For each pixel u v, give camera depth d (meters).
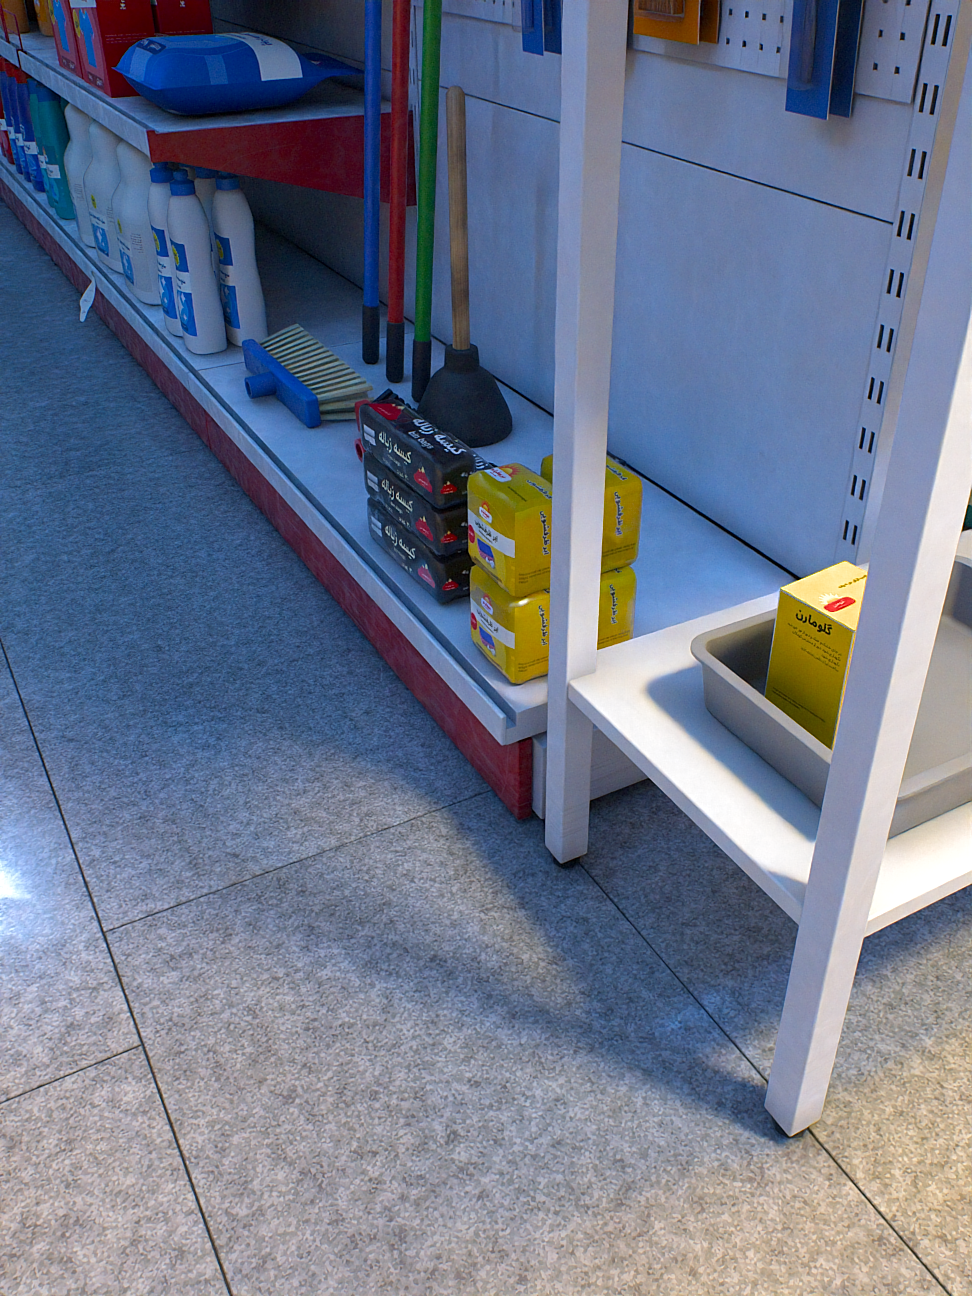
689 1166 0.839
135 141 1.668
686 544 1.326
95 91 1.890
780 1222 0.805
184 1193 0.821
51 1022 0.943
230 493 1.746
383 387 1.727
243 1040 0.929
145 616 1.457
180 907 1.048
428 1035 0.933
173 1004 0.958
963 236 0.504
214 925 1.030
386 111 1.744
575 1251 0.787
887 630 0.611
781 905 0.774
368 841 1.120
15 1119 0.869
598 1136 0.859
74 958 0.998
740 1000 0.963
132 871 1.085
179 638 1.415
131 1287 0.766
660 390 1.394
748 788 0.851
